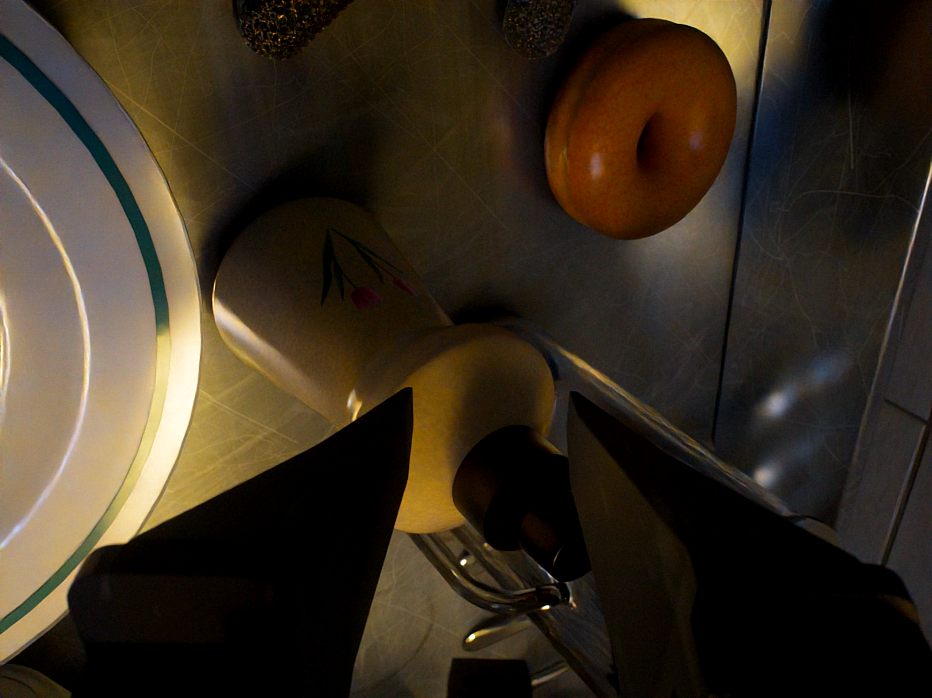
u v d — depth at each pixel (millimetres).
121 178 205
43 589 248
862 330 433
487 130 349
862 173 398
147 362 233
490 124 348
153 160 206
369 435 150
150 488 251
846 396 459
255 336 283
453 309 385
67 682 362
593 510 157
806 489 514
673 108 357
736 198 463
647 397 506
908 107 367
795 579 105
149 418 241
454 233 364
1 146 190
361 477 138
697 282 480
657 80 333
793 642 104
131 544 108
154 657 113
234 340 298
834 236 425
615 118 332
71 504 242
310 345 263
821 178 418
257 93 288
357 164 322
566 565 207
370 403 225
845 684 99
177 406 243
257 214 309
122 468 244
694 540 112
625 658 141
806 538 113
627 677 141
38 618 251
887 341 424
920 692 98
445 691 535
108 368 229
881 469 493
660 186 368
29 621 250
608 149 337
